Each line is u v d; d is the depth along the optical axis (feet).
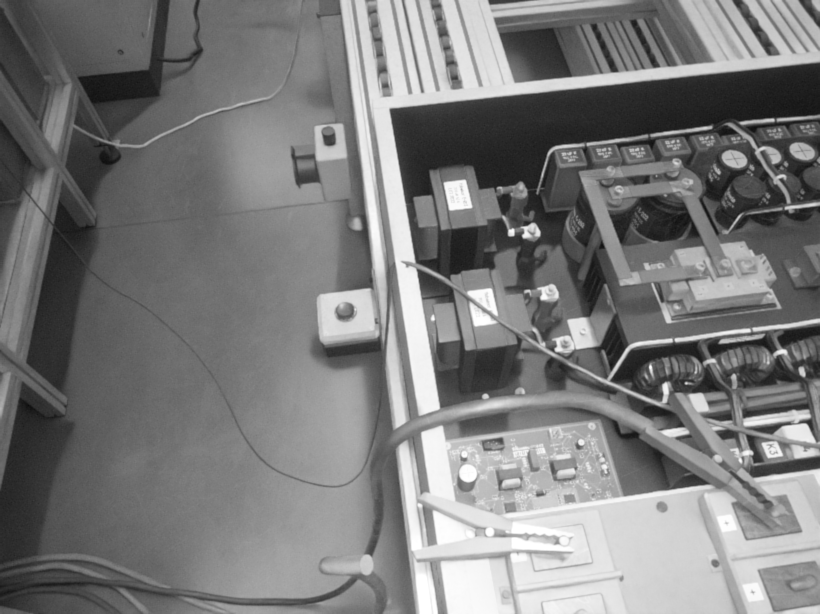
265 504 4.526
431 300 2.393
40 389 4.374
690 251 2.097
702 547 1.472
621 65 5.422
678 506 1.520
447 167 2.296
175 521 4.476
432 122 2.290
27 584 4.247
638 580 1.438
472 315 1.974
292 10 7.505
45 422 4.878
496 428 2.128
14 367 4.098
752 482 1.435
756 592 1.370
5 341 4.172
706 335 1.951
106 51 6.246
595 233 2.195
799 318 2.060
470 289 2.024
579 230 2.365
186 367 5.100
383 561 4.313
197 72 6.960
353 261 5.609
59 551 4.386
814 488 1.537
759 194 2.189
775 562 1.401
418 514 2.108
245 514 4.492
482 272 2.057
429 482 1.489
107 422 4.869
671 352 2.066
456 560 1.399
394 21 3.568
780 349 1.901
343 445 4.741
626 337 2.035
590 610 1.349
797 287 2.108
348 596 4.205
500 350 1.938
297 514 4.486
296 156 4.053
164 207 5.971
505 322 1.805
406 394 2.396
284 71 6.942
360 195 5.371
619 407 1.503
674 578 1.438
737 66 2.225
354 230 5.788
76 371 5.099
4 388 3.996
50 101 5.348
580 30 5.676
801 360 1.894
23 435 4.827
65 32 6.028
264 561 4.327
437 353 2.185
